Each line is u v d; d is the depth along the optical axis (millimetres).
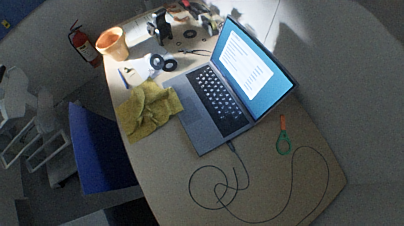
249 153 489
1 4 319
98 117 666
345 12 235
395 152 221
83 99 1410
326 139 504
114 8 1025
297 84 328
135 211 641
